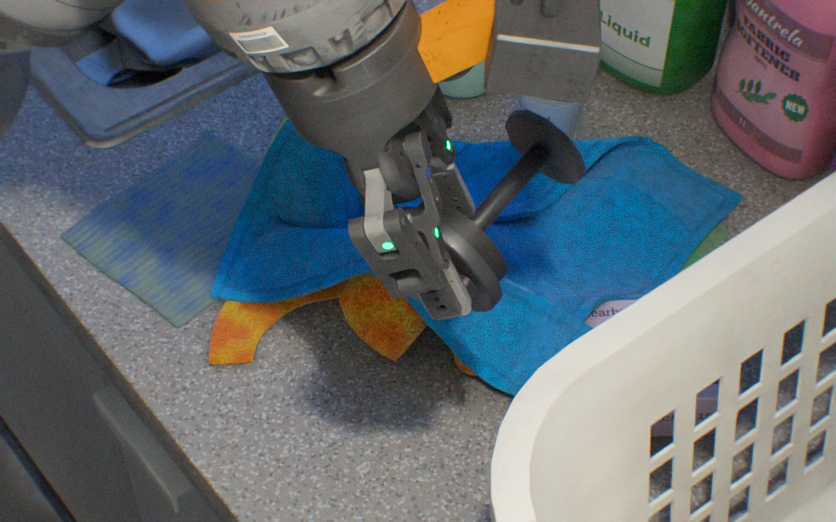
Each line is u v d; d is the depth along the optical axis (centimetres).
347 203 116.1
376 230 71.5
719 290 83.2
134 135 126.3
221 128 126.9
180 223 120.5
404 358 112.9
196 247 119.0
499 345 110.2
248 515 104.9
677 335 83.0
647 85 128.5
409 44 70.3
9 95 94.8
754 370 112.4
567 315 108.4
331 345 113.6
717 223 119.9
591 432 82.7
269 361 112.7
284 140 116.2
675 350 83.7
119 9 152.8
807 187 123.3
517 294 110.1
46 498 210.2
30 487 211.3
